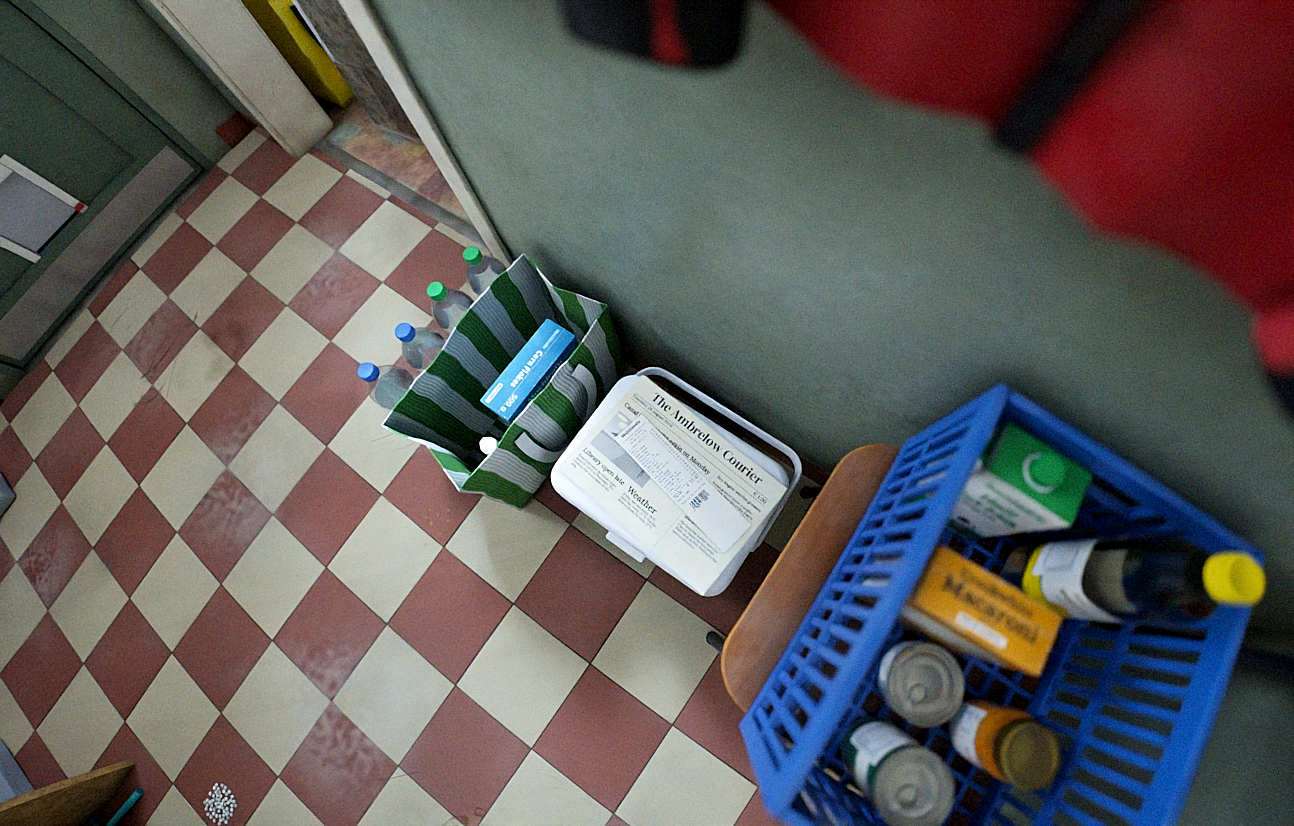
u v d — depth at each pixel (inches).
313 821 35.16
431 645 39.16
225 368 47.37
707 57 8.00
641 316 34.59
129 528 42.66
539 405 33.24
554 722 37.26
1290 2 3.75
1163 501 15.44
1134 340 12.85
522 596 40.15
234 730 37.24
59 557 41.93
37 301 46.70
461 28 18.70
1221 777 17.35
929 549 15.10
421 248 50.59
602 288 34.46
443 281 49.27
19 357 47.51
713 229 20.98
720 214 19.82
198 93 50.16
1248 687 18.44
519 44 17.72
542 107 20.45
